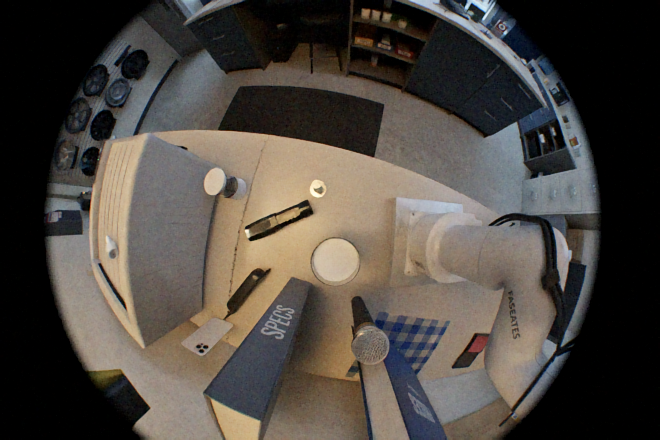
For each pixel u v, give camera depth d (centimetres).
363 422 20.0
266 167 34.6
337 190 33.8
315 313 34.3
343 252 22.0
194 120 133.0
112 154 16.7
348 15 77.1
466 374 31.1
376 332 18.6
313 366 34.5
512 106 54.1
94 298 13.3
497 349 7.3
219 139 35.3
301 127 125.2
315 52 124.8
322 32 105.6
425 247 24.0
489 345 8.8
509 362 5.0
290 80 126.5
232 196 31.1
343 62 123.4
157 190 17.7
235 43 82.5
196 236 30.2
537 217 7.2
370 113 121.7
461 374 32.0
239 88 129.1
